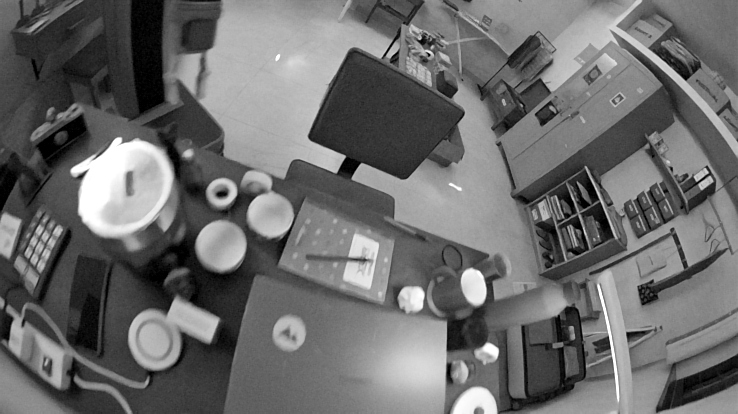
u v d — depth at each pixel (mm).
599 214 2003
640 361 1254
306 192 528
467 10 3142
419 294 494
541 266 2237
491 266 592
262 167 1346
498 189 2575
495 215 2301
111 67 535
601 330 1727
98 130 319
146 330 256
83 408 129
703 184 1000
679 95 1151
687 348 578
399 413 309
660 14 1206
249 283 388
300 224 475
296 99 1729
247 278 390
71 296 194
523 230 2469
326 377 293
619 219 1796
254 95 1551
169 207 235
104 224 173
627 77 1546
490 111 3739
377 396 310
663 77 1272
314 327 320
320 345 312
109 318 231
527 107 3425
